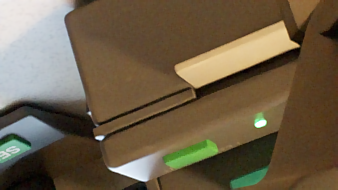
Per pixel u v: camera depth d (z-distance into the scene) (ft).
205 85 1.305
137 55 1.337
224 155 1.454
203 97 1.289
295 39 0.279
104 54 1.358
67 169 2.205
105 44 1.361
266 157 1.428
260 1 1.288
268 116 1.299
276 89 1.246
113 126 1.322
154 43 1.332
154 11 1.345
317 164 0.220
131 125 1.325
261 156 1.432
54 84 1.770
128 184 2.354
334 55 0.240
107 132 1.324
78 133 1.966
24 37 1.491
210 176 1.454
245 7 1.294
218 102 1.272
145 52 1.334
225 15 1.302
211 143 1.332
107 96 1.338
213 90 1.315
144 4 1.354
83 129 2.001
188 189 1.462
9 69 1.610
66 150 2.030
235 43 1.194
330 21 0.241
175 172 1.477
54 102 1.881
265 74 1.260
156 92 1.311
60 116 1.917
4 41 1.479
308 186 0.203
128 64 1.339
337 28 0.239
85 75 1.361
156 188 1.482
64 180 2.438
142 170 1.380
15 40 1.490
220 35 1.297
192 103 1.289
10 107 1.817
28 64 1.617
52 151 1.997
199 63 1.207
